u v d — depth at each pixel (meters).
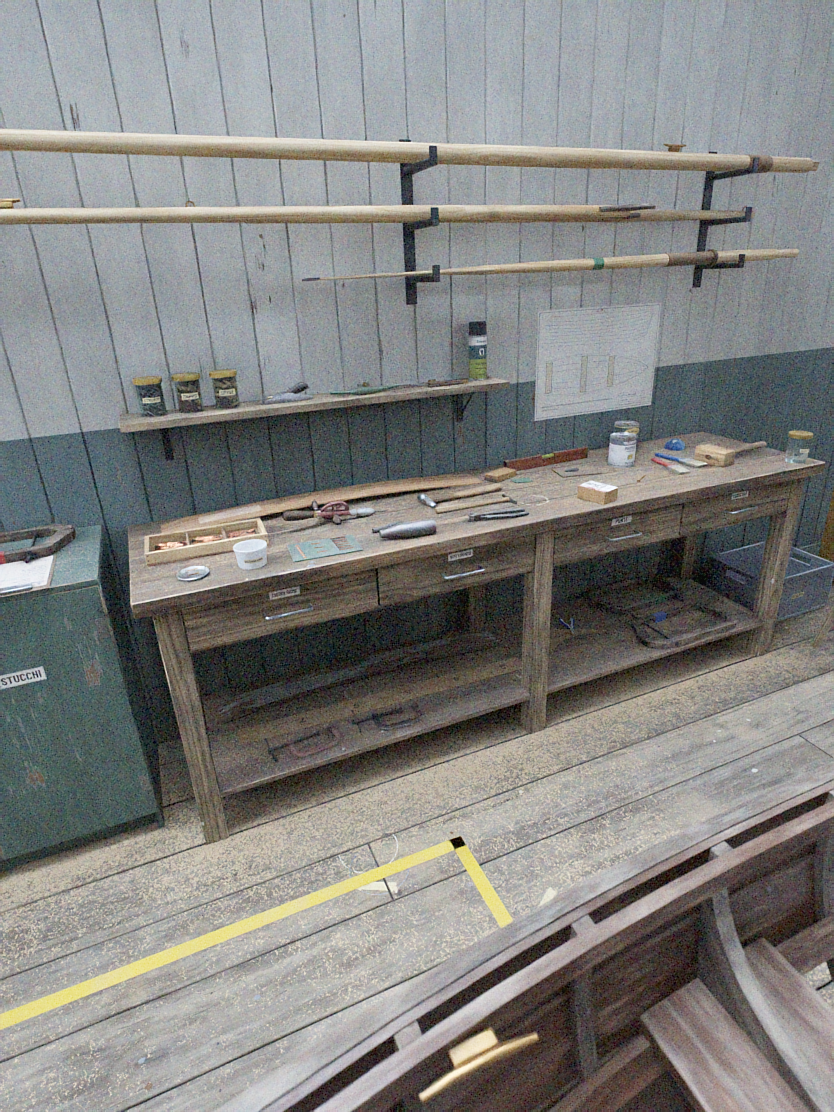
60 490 2.007
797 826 0.753
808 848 0.841
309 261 2.062
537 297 2.428
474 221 2.166
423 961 1.638
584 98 2.232
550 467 2.558
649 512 2.260
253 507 2.162
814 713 2.471
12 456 1.922
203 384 2.065
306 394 2.144
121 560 2.156
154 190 1.831
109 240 1.830
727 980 0.712
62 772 1.852
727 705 2.536
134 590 1.670
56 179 1.735
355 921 1.746
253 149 1.778
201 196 1.881
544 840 1.970
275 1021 1.518
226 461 2.180
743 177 2.606
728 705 2.536
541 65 2.135
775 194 2.699
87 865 1.949
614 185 2.392
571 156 2.144
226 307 2.012
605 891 0.675
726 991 0.718
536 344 2.497
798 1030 0.704
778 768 2.211
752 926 0.812
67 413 1.940
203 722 1.844
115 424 2.003
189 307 1.971
